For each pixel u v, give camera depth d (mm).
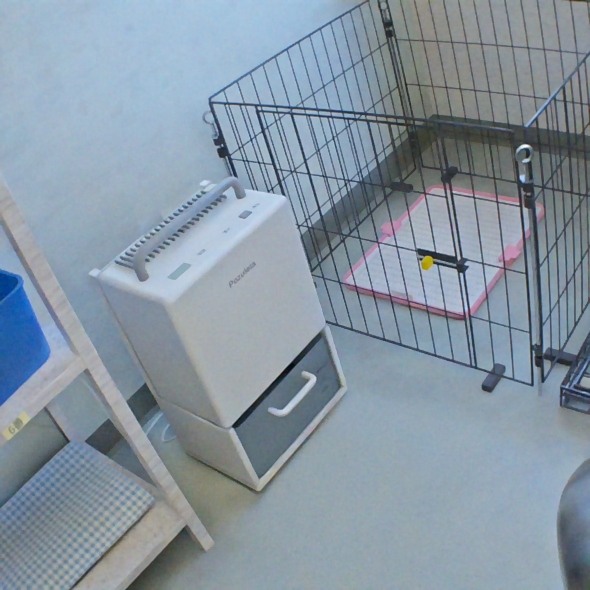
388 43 1875
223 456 1341
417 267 1775
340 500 1309
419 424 1401
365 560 1192
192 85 1487
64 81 1247
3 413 922
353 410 1478
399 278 1761
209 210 1241
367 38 1801
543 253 1703
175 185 1524
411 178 2130
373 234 1951
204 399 1211
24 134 1214
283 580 1201
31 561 1157
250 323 1218
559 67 1847
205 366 1158
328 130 1872
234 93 1586
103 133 1348
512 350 1485
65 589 1118
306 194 1867
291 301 1288
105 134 1352
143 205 1471
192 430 1354
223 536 1309
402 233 1905
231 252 1142
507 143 2141
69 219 1339
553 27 1773
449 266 1290
